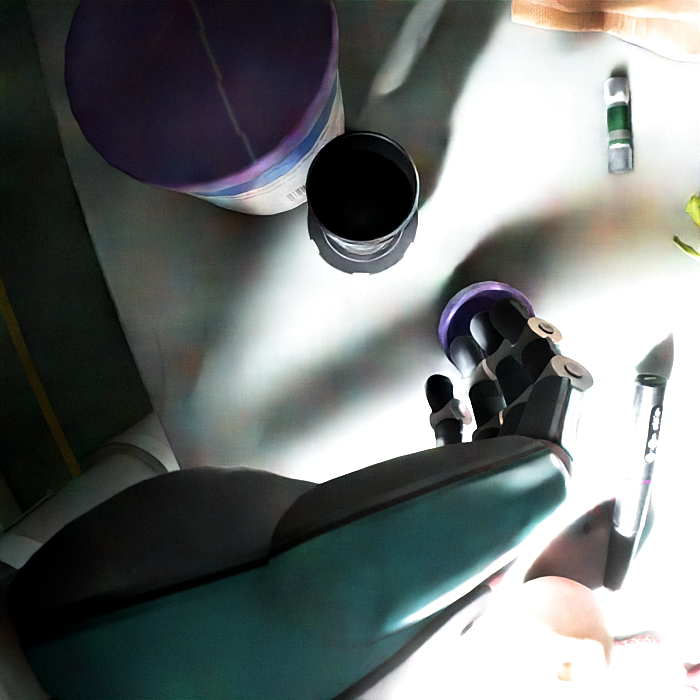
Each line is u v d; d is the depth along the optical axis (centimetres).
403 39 19.7
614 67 19.1
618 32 18.2
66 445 128.5
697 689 27.7
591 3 17.8
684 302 22.0
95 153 22.1
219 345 24.5
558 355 7.2
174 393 25.5
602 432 24.4
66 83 11.8
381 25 19.5
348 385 24.6
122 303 24.3
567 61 19.3
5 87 100.5
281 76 11.4
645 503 23.2
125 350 118.6
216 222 22.8
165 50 11.3
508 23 19.0
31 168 106.5
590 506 25.7
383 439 25.4
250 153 12.1
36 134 103.9
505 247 22.1
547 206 21.4
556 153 20.6
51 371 122.1
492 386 10.4
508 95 20.0
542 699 30.9
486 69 19.8
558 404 6.0
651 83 19.1
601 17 18.1
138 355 25.1
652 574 26.9
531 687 21.9
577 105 19.8
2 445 131.1
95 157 22.2
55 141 104.2
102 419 125.0
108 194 22.7
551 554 26.8
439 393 11.8
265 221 22.6
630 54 18.8
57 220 110.0
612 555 25.1
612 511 25.6
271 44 11.2
